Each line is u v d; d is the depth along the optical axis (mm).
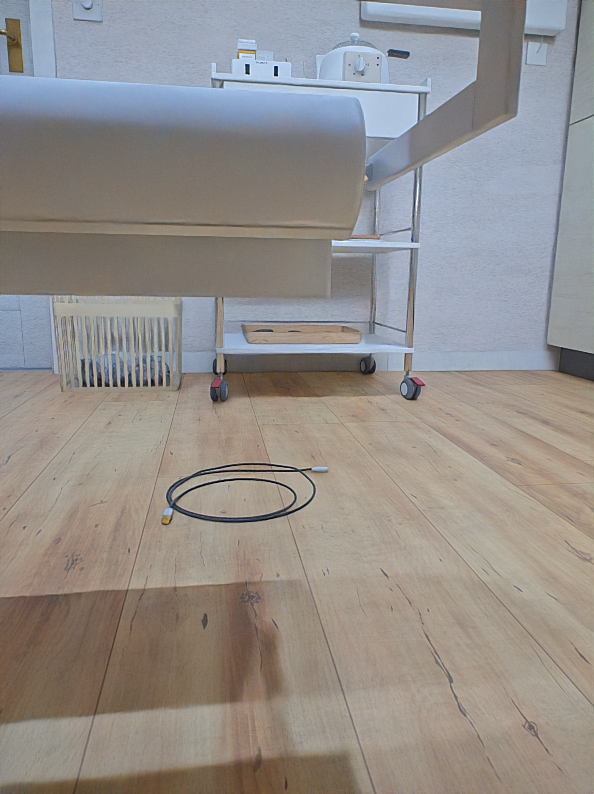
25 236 574
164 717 434
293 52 1814
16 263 578
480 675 486
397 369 2059
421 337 2061
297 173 481
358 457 1070
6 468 978
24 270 580
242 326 1762
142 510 814
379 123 1455
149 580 628
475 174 1973
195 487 898
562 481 960
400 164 464
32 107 447
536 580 642
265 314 1965
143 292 601
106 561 668
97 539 723
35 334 1945
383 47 1849
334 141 480
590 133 1834
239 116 471
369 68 1490
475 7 451
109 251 588
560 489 923
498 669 494
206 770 388
